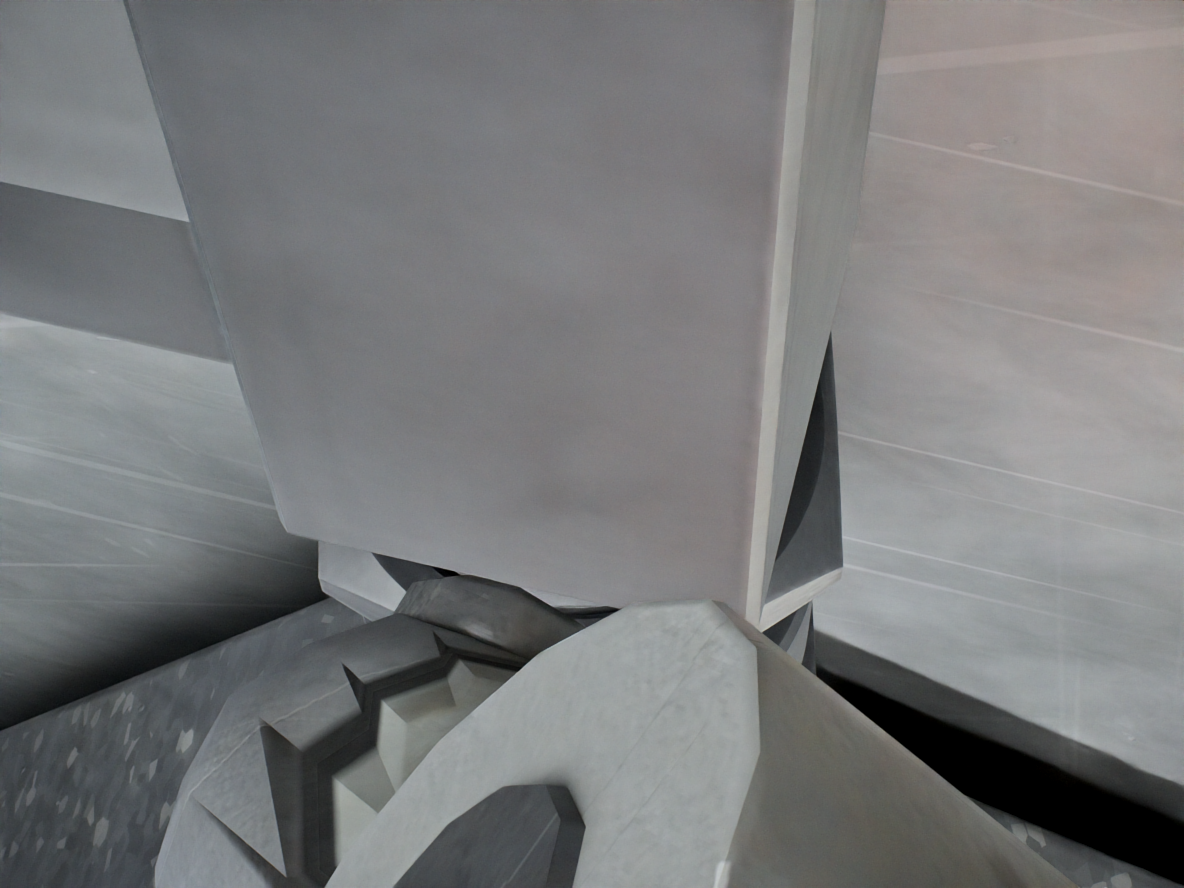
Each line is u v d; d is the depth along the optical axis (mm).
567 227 113
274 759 82
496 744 68
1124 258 164
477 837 64
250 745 84
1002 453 193
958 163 158
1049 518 202
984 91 151
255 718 85
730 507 134
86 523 256
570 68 103
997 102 151
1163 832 264
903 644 234
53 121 124
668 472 133
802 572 159
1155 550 203
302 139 112
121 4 123
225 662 244
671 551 141
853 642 236
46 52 123
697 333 119
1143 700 232
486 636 87
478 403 131
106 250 128
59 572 273
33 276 132
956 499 203
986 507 203
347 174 114
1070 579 212
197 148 115
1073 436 188
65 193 124
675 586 145
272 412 138
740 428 126
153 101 123
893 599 225
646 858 58
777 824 57
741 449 128
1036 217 162
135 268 129
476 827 64
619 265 115
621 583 147
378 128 110
